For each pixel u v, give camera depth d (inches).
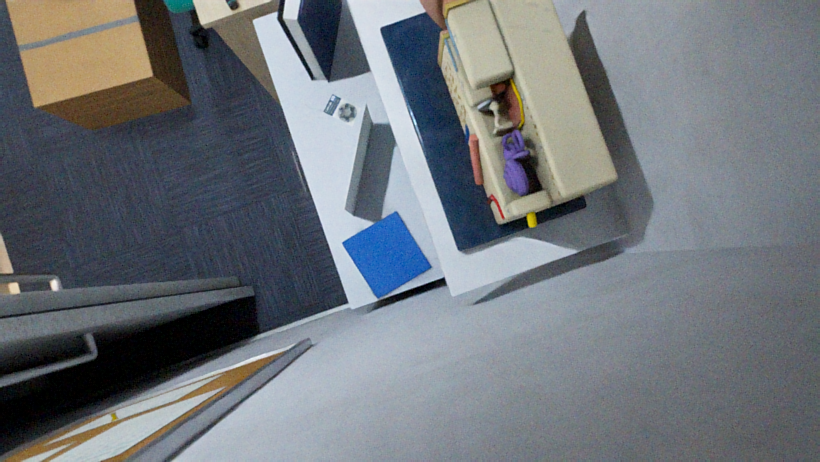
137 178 79.29
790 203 12.98
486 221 22.30
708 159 15.60
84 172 79.33
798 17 11.00
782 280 10.42
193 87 79.84
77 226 79.01
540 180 18.92
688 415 6.13
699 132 15.58
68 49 68.09
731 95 13.71
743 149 13.97
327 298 78.54
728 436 5.37
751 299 9.86
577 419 7.16
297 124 45.77
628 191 21.66
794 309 8.49
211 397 21.56
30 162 79.40
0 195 79.20
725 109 14.12
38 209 79.11
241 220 79.02
